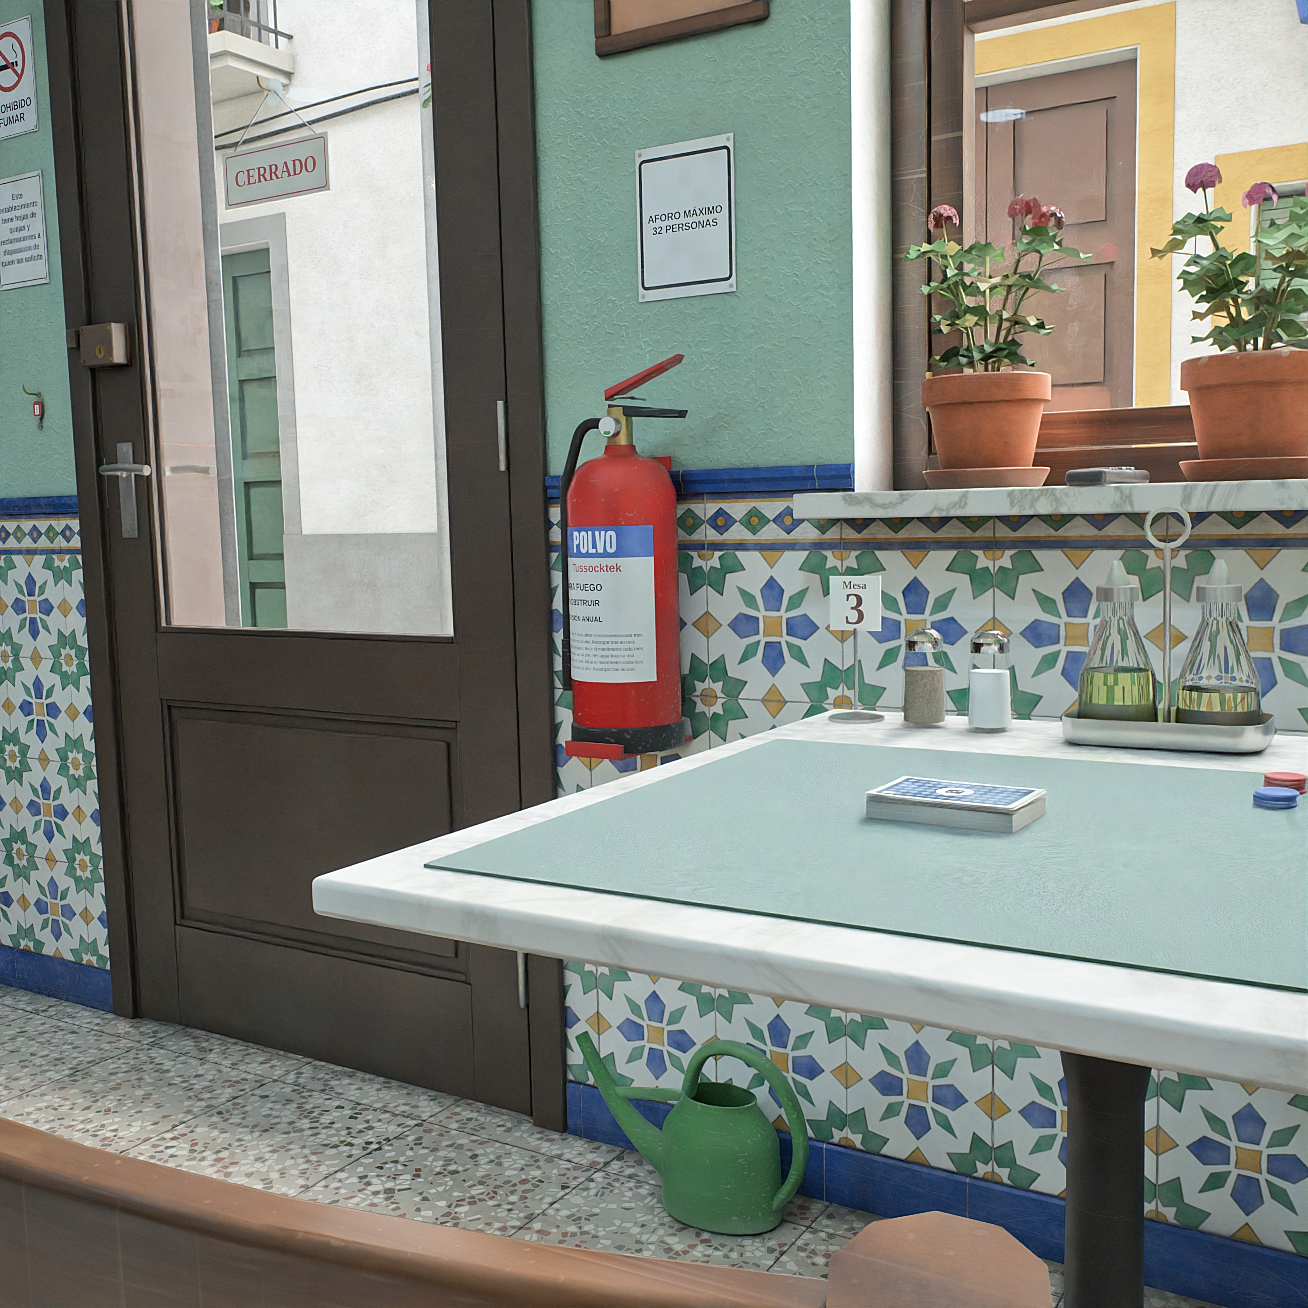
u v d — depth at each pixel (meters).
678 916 0.675
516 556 2.025
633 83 1.857
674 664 1.811
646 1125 1.899
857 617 1.269
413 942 2.239
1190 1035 0.523
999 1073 1.733
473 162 2.006
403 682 2.184
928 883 0.716
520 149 1.946
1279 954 0.592
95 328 2.427
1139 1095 0.877
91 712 2.609
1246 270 1.527
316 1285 0.218
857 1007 0.596
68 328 2.502
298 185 2.204
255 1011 2.450
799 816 0.878
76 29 2.425
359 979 2.305
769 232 1.776
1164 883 0.705
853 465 1.747
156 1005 2.594
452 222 2.038
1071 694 1.636
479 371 2.040
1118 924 0.639
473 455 2.063
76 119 2.446
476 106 1.993
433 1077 2.240
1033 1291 0.190
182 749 2.487
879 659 1.759
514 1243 0.216
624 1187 1.926
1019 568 1.652
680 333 1.860
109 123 2.406
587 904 0.700
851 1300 0.192
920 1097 1.793
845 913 0.667
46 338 2.561
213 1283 0.226
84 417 2.505
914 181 1.791
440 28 2.012
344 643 2.242
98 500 2.513
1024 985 0.568
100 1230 0.237
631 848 0.805
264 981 2.429
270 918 2.412
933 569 1.709
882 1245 0.202
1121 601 1.110
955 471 1.605
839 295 1.735
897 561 1.732
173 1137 2.116
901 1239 0.202
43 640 2.663
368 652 2.217
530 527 2.006
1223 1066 0.518
